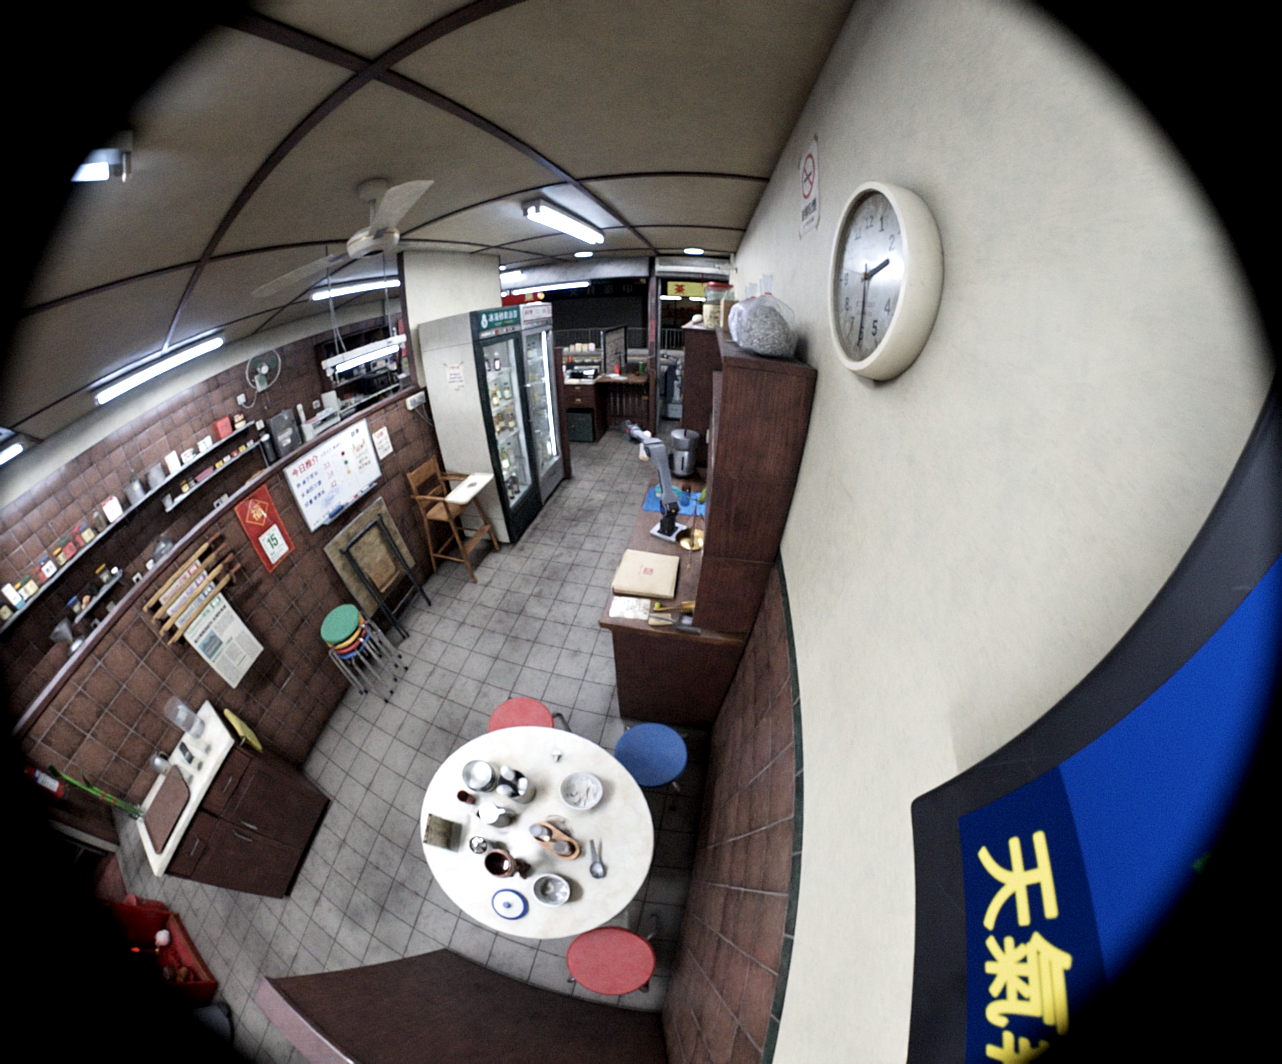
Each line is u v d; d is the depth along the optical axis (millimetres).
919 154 141
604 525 3295
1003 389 158
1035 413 126
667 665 1396
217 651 700
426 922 674
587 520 3362
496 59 210
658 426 5226
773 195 915
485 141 570
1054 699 86
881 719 297
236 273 554
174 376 916
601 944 571
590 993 516
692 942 591
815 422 701
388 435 2025
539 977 561
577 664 2088
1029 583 134
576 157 818
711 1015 212
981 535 196
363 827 996
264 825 540
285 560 1272
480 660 2064
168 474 1073
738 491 885
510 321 2299
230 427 1666
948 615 229
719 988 272
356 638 1511
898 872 148
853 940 131
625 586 1427
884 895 143
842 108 227
